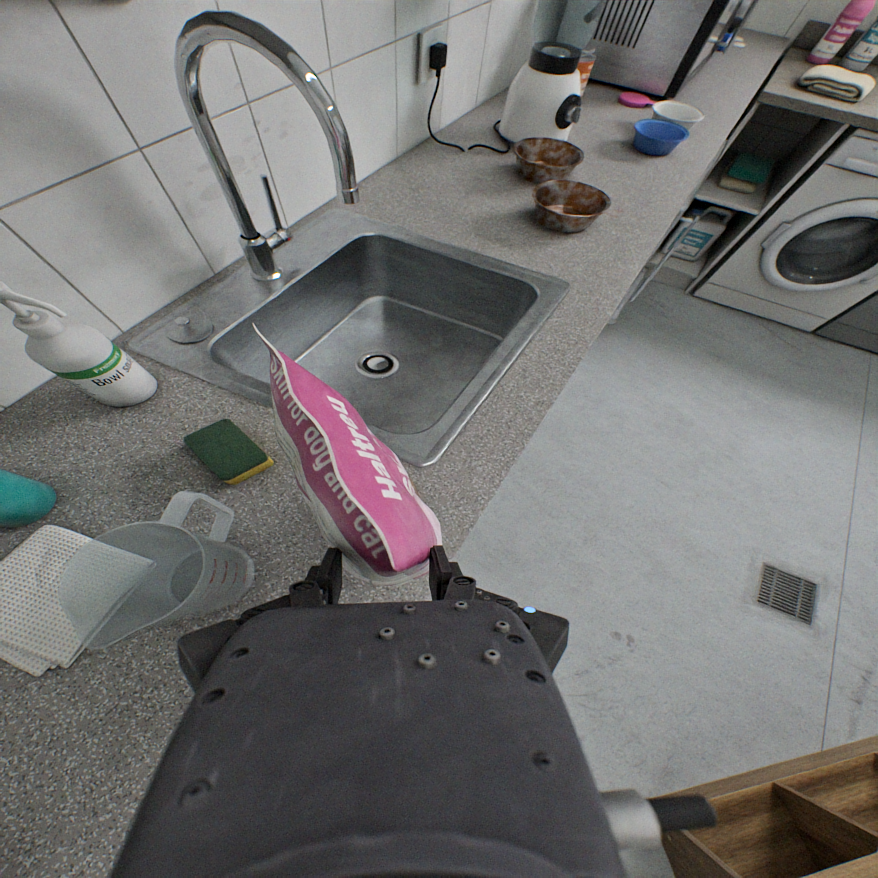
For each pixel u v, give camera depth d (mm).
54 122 416
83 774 356
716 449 1636
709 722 1161
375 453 231
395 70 765
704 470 1582
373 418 755
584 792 79
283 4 534
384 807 71
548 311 690
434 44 782
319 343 836
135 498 482
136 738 371
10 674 388
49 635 396
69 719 375
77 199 469
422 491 513
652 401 1736
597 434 1630
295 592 171
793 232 1625
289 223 764
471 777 78
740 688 1211
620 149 1008
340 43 636
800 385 1846
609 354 1856
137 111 469
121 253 544
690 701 1184
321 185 776
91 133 446
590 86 1190
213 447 491
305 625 134
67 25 385
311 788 75
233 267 694
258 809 72
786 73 1418
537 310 692
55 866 327
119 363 484
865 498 1572
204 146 482
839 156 1402
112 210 506
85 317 553
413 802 72
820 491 1573
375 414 759
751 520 1490
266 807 72
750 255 1804
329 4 585
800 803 974
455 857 56
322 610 145
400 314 895
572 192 833
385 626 132
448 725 90
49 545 436
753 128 1836
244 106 568
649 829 85
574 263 767
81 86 417
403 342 854
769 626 1306
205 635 149
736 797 1023
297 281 693
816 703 1205
